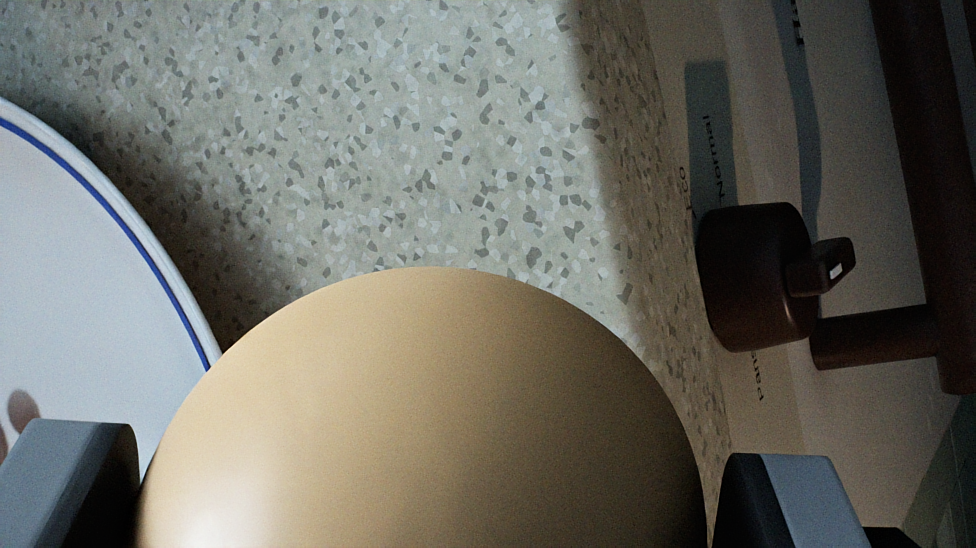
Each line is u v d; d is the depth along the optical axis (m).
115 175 0.291
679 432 0.095
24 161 0.283
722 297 0.331
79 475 0.084
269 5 0.264
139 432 0.292
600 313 0.245
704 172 0.351
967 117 0.866
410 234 0.259
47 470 0.084
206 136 0.277
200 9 0.272
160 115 0.282
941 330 0.412
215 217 0.280
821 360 0.432
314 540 0.073
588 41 0.240
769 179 0.419
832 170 0.497
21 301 0.303
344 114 0.261
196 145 0.279
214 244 0.282
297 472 0.076
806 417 0.418
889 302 0.555
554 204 0.245
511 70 0.243
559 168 0.243
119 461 0.090
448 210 0.255
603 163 0.240
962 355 0.408
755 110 0.417
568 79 0.239
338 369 0.083
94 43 0.286
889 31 0.401
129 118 0.286
